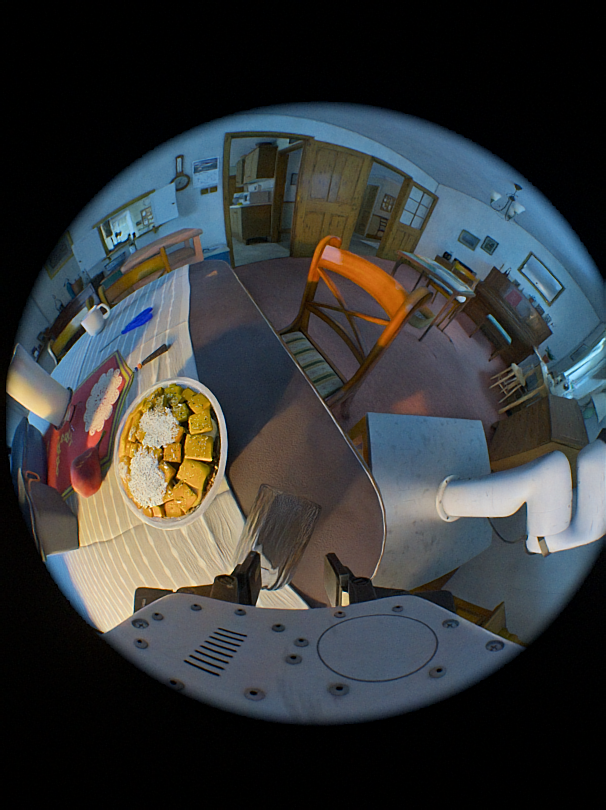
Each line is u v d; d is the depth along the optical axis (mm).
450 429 425
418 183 851
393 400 1203
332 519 189
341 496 202
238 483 190
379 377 1263
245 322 290
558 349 927
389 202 2436
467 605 192
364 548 178
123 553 96
